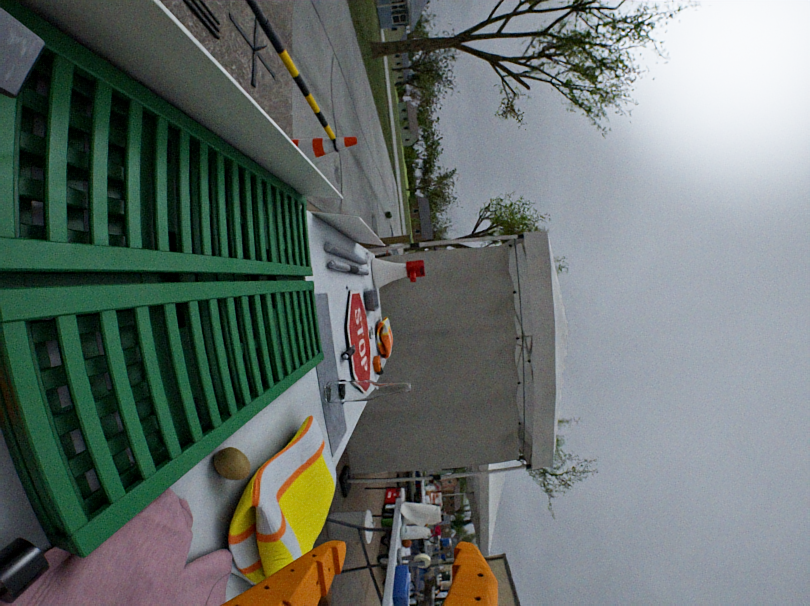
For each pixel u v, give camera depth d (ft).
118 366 0.619
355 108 19.168
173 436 0.776
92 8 0.368
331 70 12.636
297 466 1.682
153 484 0.649
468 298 8.976
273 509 1.130
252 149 1.279
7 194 0.349
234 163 1.238
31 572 0.315
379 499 14.930
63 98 0.431
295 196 1.991
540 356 8.804
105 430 0.623
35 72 0.408
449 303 9.057
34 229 0.439
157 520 0.667
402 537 5.760
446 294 8.937
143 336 0.719
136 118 0.659
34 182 0.429
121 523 0.516
